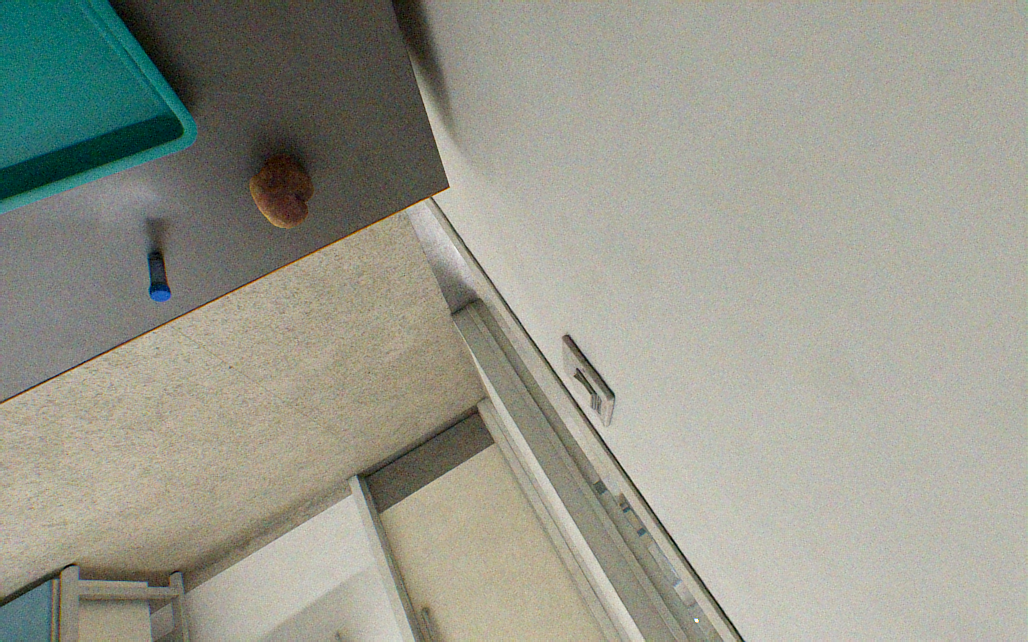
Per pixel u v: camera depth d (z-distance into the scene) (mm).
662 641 1392
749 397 219
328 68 332
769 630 358
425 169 438
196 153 328
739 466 264
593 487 1653
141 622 2240
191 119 295
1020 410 113
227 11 281
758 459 241
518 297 584
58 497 1690
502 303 680
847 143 118
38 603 1899
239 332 1572
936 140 101
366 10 319
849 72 110
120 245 346
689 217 192
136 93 285
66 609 1907
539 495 2646
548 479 1687
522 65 258
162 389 1578
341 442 2462
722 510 321
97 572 2164
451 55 356
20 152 276
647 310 271
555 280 405
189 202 350
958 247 107
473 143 422
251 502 2429
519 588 2505
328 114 356
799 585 271
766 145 141
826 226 136
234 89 312
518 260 488
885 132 109
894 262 123
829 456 187
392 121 386
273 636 2422
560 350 521
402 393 2422
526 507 2725
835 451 182
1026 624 142
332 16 311
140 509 1989
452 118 444
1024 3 79
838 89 114
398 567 2631
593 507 1606
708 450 292
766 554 292
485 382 2434
